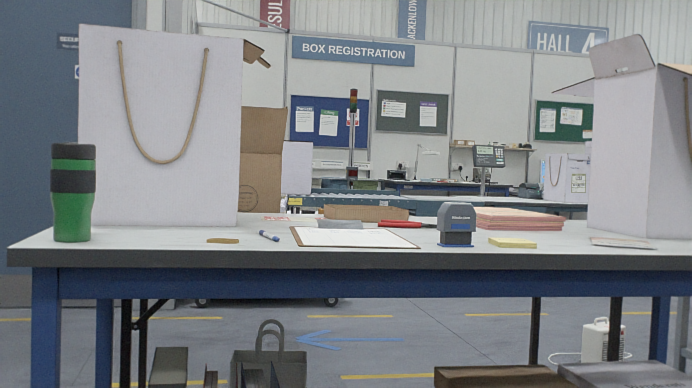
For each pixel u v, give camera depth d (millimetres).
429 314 4313
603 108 1752
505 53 8099
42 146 3987
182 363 1429
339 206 1809
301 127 7613
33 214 4000
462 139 8052
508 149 8108
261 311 4207
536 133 8232
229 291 1140
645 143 1581
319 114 7648
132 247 1082
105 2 4011
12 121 3944
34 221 4004
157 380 1316
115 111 1373
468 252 1192
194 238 1231
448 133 8010
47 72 3967
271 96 7538
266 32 7481
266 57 7499
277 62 7528
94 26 1350
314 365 3148
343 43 7664
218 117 1432
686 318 3109
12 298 4004
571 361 3384
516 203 5330
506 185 7376
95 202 1374
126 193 1390
